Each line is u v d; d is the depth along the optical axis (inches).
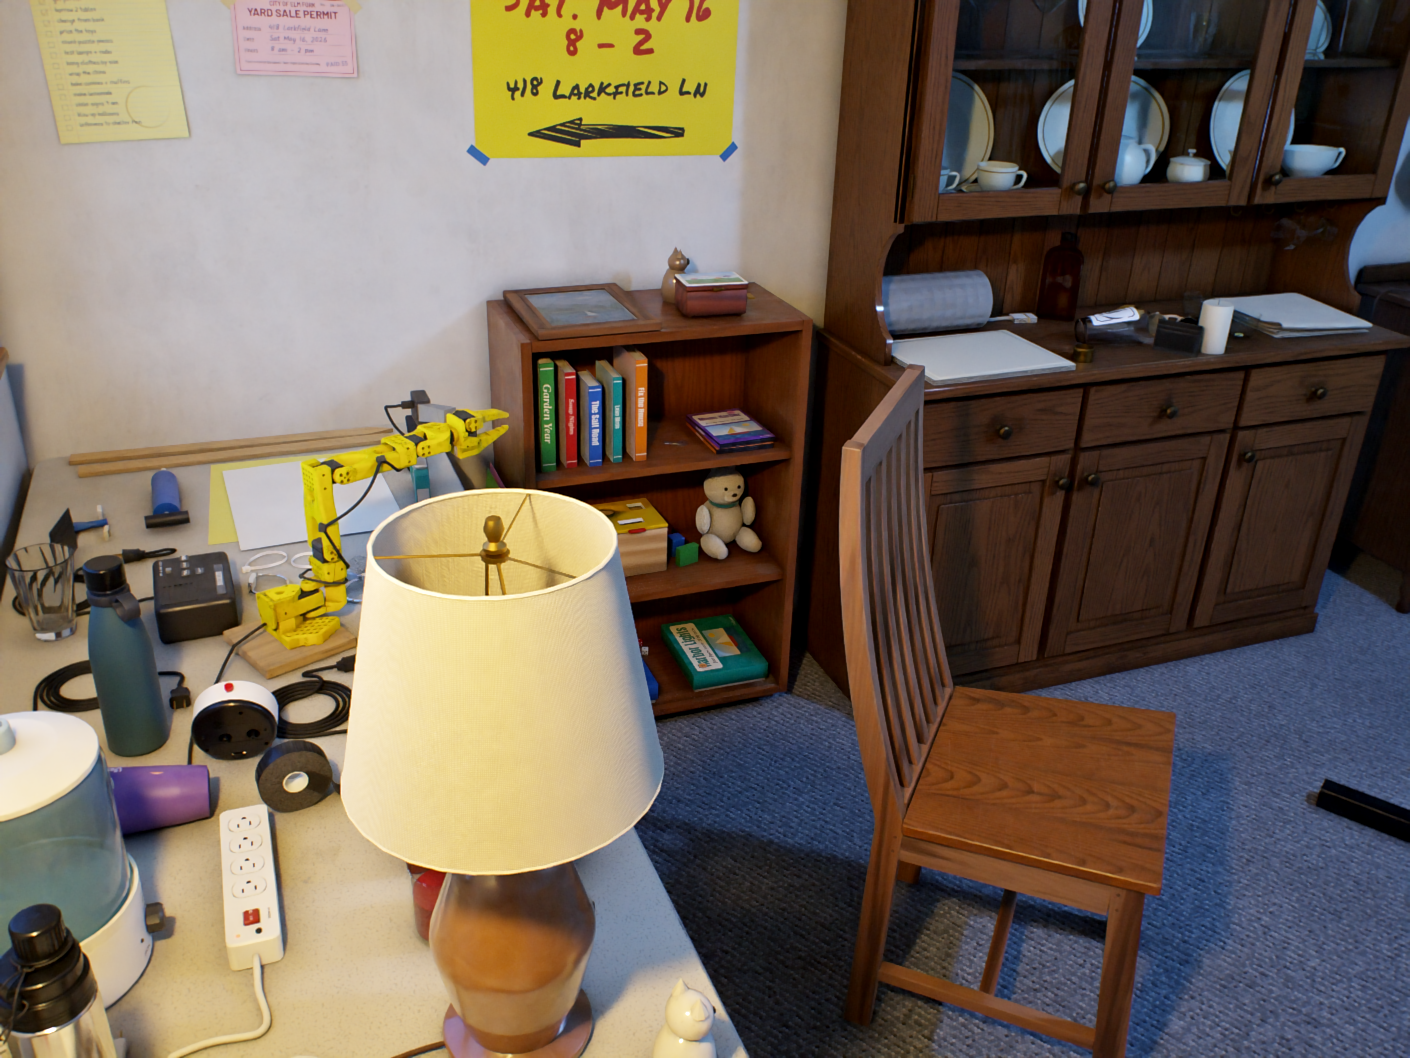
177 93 88.89
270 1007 47.49
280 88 91.29
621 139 102.03
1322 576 130.67
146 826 55.44
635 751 38.90
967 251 117.22
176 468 93.21
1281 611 131.90
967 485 107.96
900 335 114.02
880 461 72.13
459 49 94.63
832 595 120.42
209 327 96.53
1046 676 122.44
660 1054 43.65
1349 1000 87.67
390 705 36.32
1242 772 111.56
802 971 88.51
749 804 105.27
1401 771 112.45
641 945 50.98
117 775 55.16
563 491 112.89
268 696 60.82
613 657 37.44
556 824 36.99
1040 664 121.89
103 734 62.86
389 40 92.60
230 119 90.95
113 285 92.79
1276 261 131.18
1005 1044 83.23
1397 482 136.73
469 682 35.20
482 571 43.04
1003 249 118.59
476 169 98.84
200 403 98.70
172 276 94.01
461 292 102.57
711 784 107.57
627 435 104.44
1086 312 123.15
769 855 99.53
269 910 50.21
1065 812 76.14
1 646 70.03
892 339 104.88
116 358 95.01
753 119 105.44
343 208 96.43
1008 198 102.30
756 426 108.87
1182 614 125.17
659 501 117.03
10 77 84.96
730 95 103.80
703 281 99.69
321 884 53.61
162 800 55.29
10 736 43.90
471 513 41.48
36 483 89.99
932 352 108.05
